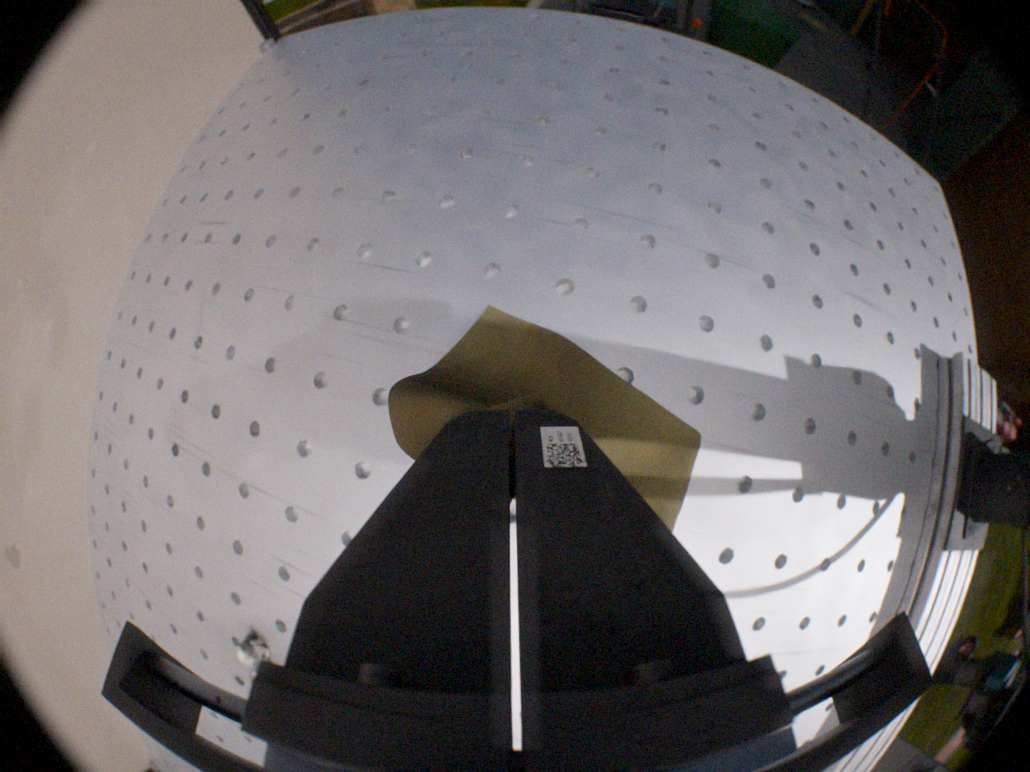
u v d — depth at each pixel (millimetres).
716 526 237
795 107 288
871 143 280
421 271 272
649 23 793
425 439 119
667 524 230
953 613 161
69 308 216
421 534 67
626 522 69
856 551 224
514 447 97
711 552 235
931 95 1246
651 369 255
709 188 273
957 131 563
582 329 261
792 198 270
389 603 54
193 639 237
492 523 69
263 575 246
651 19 785
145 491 261
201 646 236
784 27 931
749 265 262
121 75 141
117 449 270
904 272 255
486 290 268
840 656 208
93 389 279
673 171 276
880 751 135
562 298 264
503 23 318
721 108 287
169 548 257
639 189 275
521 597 56
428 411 122
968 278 854
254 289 280
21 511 131
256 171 302
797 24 1298
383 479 253
